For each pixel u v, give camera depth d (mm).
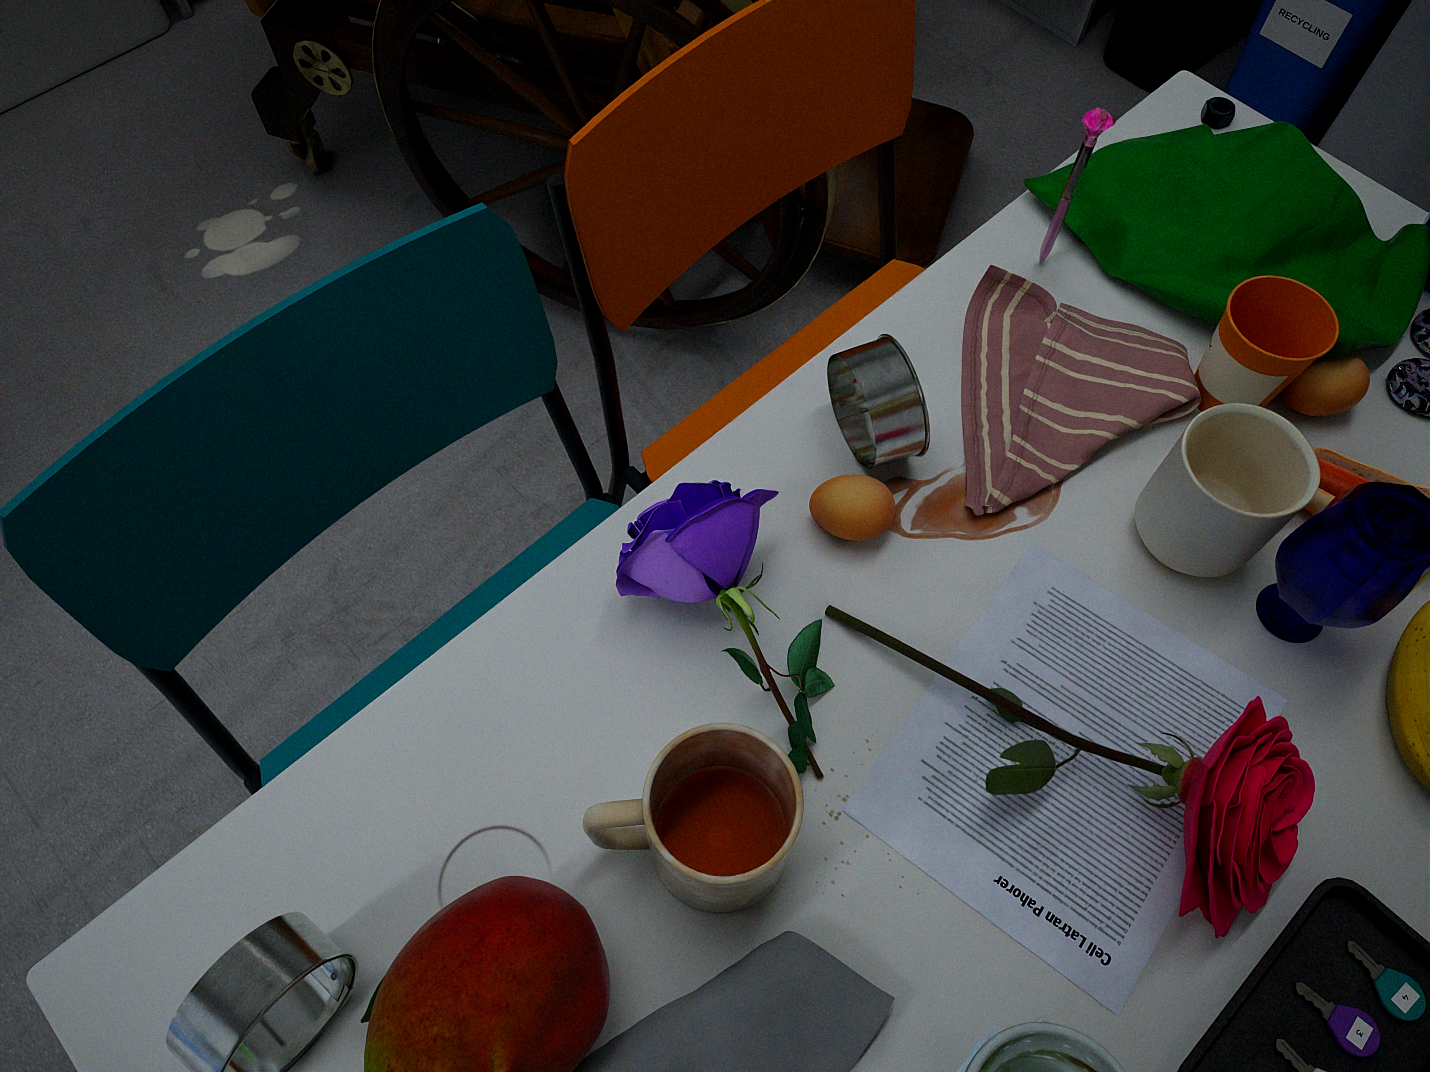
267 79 1676
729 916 598
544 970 491
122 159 1906
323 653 1460
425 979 485
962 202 1878
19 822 1347
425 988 481
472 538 1548
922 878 609
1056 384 763
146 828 1345
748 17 883
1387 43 1568
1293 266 830
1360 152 1692
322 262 1796
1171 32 1902
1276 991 581
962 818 625
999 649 676
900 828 622
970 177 1908
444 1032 466
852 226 1718
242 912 596
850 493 680
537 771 636
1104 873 611
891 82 1030
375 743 643
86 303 1748
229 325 1730
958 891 605
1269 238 815
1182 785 590
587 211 852
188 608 788
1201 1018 576
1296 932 593
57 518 677
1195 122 911
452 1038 465
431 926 515
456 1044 464
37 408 1648
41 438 1622
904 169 1783
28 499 655
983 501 725
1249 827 548
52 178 1882
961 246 840
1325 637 683
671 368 1698
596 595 692
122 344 1709
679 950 589
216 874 606
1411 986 577
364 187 1880
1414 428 762
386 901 600
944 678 666
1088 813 627
